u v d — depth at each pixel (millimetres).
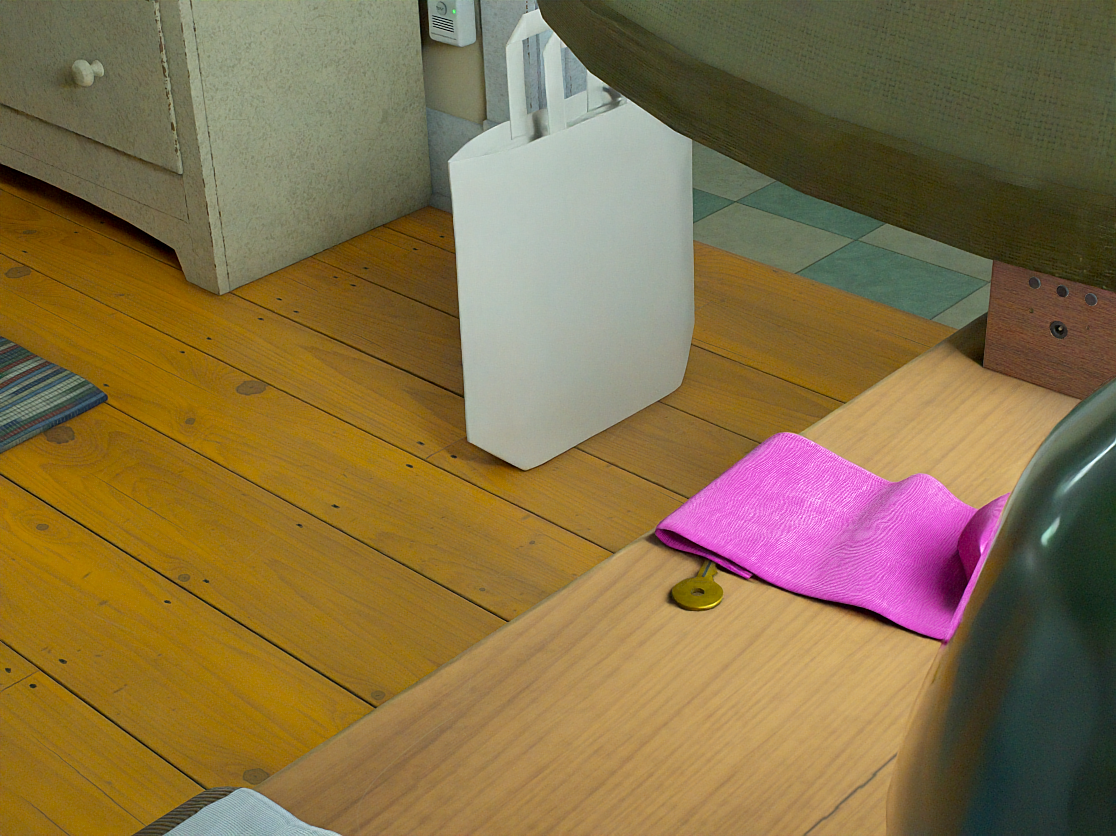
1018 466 686
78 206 2975
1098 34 162
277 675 1893
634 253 2221
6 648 1950
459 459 2251
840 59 181
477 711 574
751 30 192
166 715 1843
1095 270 165
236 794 543
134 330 2584
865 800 532
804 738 557
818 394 2358
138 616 1992
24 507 2192
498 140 2084
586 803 536
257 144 2628
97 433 2337
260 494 2198
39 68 2752
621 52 210
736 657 593
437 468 2235
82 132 2738
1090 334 711
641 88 208
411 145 2854
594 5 217
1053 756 297
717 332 2516
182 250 2691
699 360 2448
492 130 2071
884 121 179
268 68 2598
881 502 655
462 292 2075
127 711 1851
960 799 320
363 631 1954
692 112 199
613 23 211
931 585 618
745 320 2543
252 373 2461
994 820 310
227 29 2524
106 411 2386
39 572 2071
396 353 2495
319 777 550
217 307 2638
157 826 539
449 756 556
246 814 533
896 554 626
